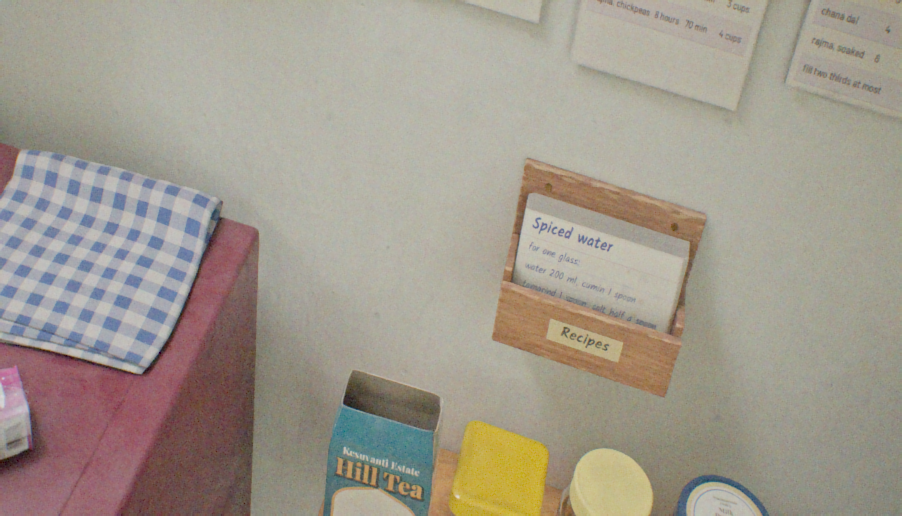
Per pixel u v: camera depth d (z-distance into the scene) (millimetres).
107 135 1061
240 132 1019
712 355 1009
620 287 951
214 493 1033
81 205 975
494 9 888
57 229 954
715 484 984
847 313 951
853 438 1016
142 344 879
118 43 1004
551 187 953
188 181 1064
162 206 977
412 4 910
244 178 1045
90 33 1006
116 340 875
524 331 970
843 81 844
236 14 957
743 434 1046
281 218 1057
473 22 904
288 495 1256
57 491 780
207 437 968
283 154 1019
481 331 1064
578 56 890
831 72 843
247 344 1047
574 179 944
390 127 975
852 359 973
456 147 968
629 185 943
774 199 915
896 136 861
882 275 924
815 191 902
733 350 1001
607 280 951
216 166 1046
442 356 1093
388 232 1033
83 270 924
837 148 878
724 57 859
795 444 1036
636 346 947
